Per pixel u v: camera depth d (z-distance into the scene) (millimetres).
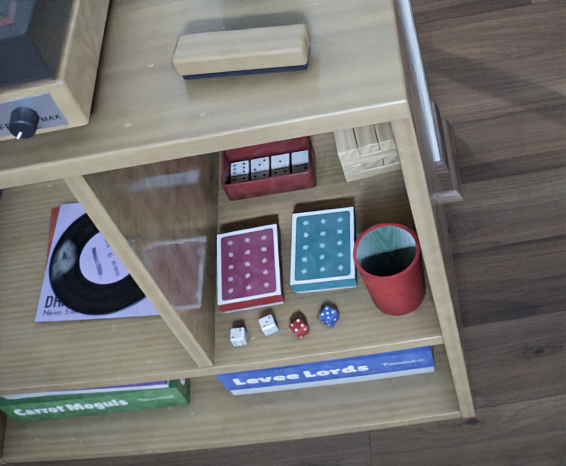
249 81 744
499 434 1202
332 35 758
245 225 1148
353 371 1183
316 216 1104
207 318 1037
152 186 936
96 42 776
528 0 1733
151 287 894
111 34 824
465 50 1683
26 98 700
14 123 698
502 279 1359
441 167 1428
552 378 1238
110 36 822
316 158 1194
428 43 1716
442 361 1204
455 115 1588
